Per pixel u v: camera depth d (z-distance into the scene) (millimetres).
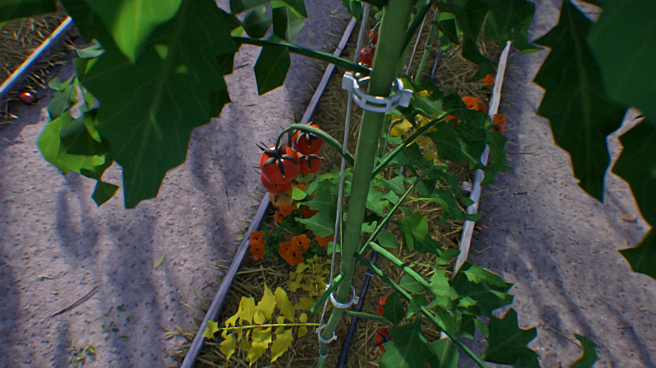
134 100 118
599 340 956
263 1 123
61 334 946
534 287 1014
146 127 125
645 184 120
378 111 184
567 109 124
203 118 129
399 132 674
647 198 117
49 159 223
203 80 130
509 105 1242
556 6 1517
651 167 120
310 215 914
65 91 229
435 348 251
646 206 116
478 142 282
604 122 119
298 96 1294
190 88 129
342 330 903
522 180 1159
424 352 242
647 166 120
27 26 1341
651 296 1007
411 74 1275
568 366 928
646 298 1004
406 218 370
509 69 1327
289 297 933
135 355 927
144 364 918
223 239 1062
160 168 123
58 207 1099
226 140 1210
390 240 363
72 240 1055
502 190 1117
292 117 1255
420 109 289
